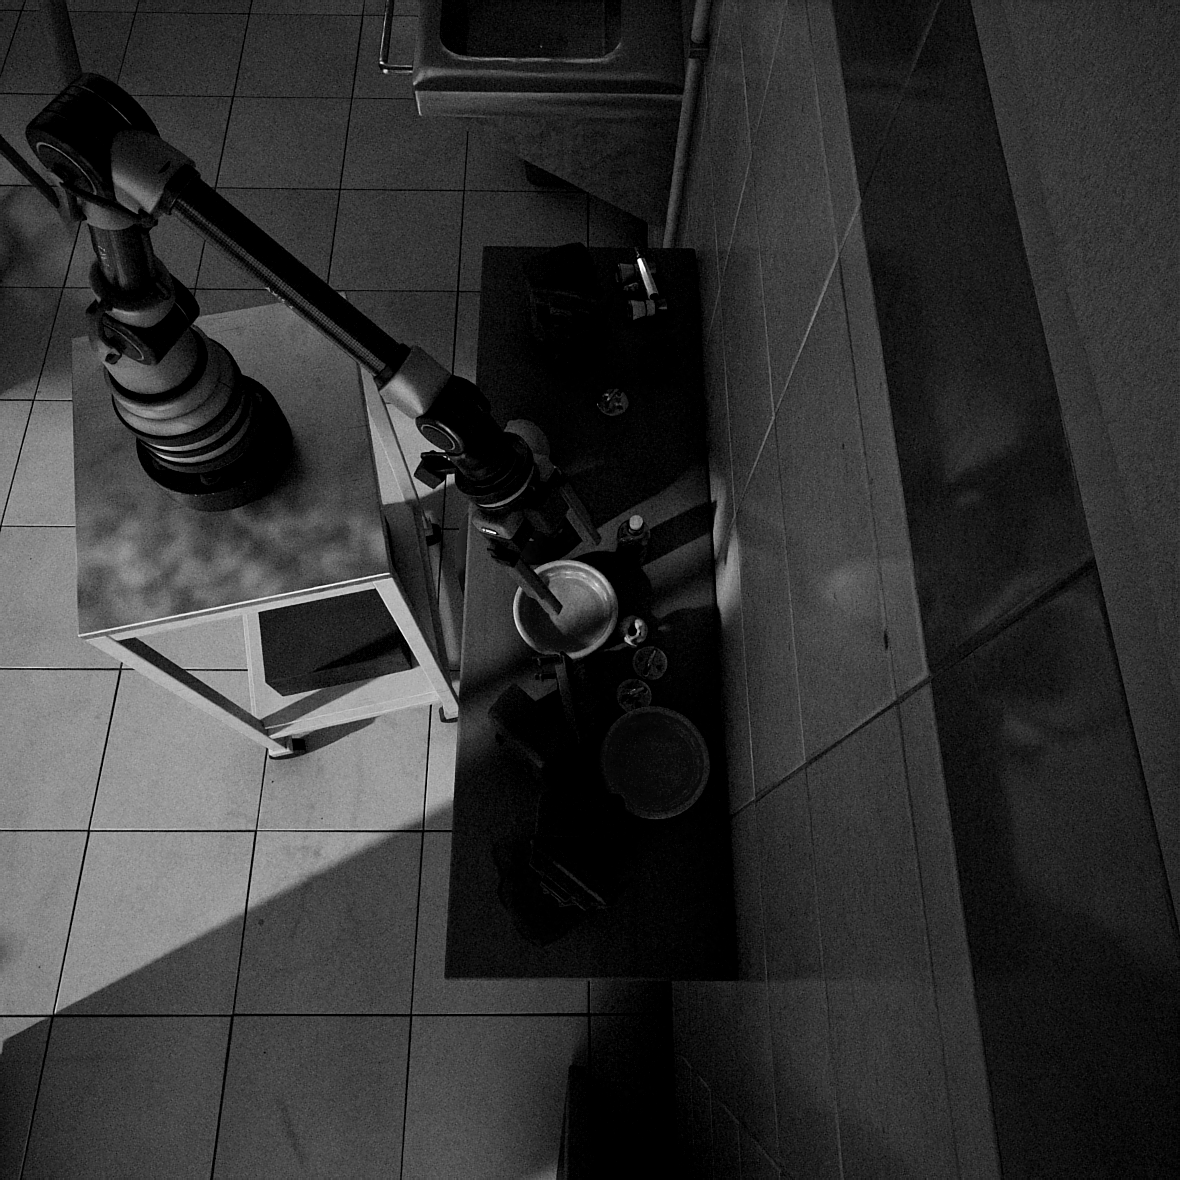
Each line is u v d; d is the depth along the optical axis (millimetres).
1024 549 350
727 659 1023
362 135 2424
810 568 666
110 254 723
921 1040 451
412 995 1656
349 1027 1633
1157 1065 269
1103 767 297
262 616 1581
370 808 1776
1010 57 376
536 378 1208
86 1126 1570
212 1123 1574
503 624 1080
